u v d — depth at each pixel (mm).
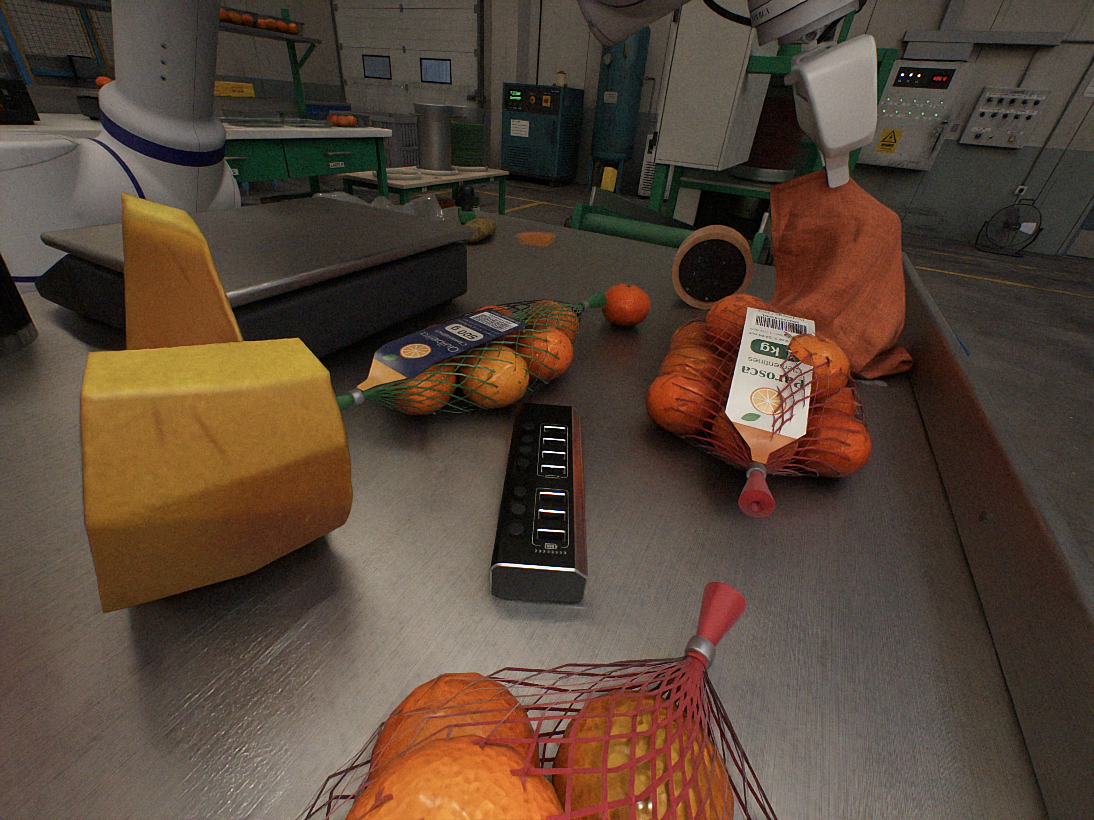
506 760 111
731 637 235
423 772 106
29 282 664
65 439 322
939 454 371
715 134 1468
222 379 165
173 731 184
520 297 624
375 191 5700
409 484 310
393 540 271
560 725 196
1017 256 5244
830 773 189
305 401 185
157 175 744
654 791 124
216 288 240
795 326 359
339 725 190
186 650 210
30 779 169
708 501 318
